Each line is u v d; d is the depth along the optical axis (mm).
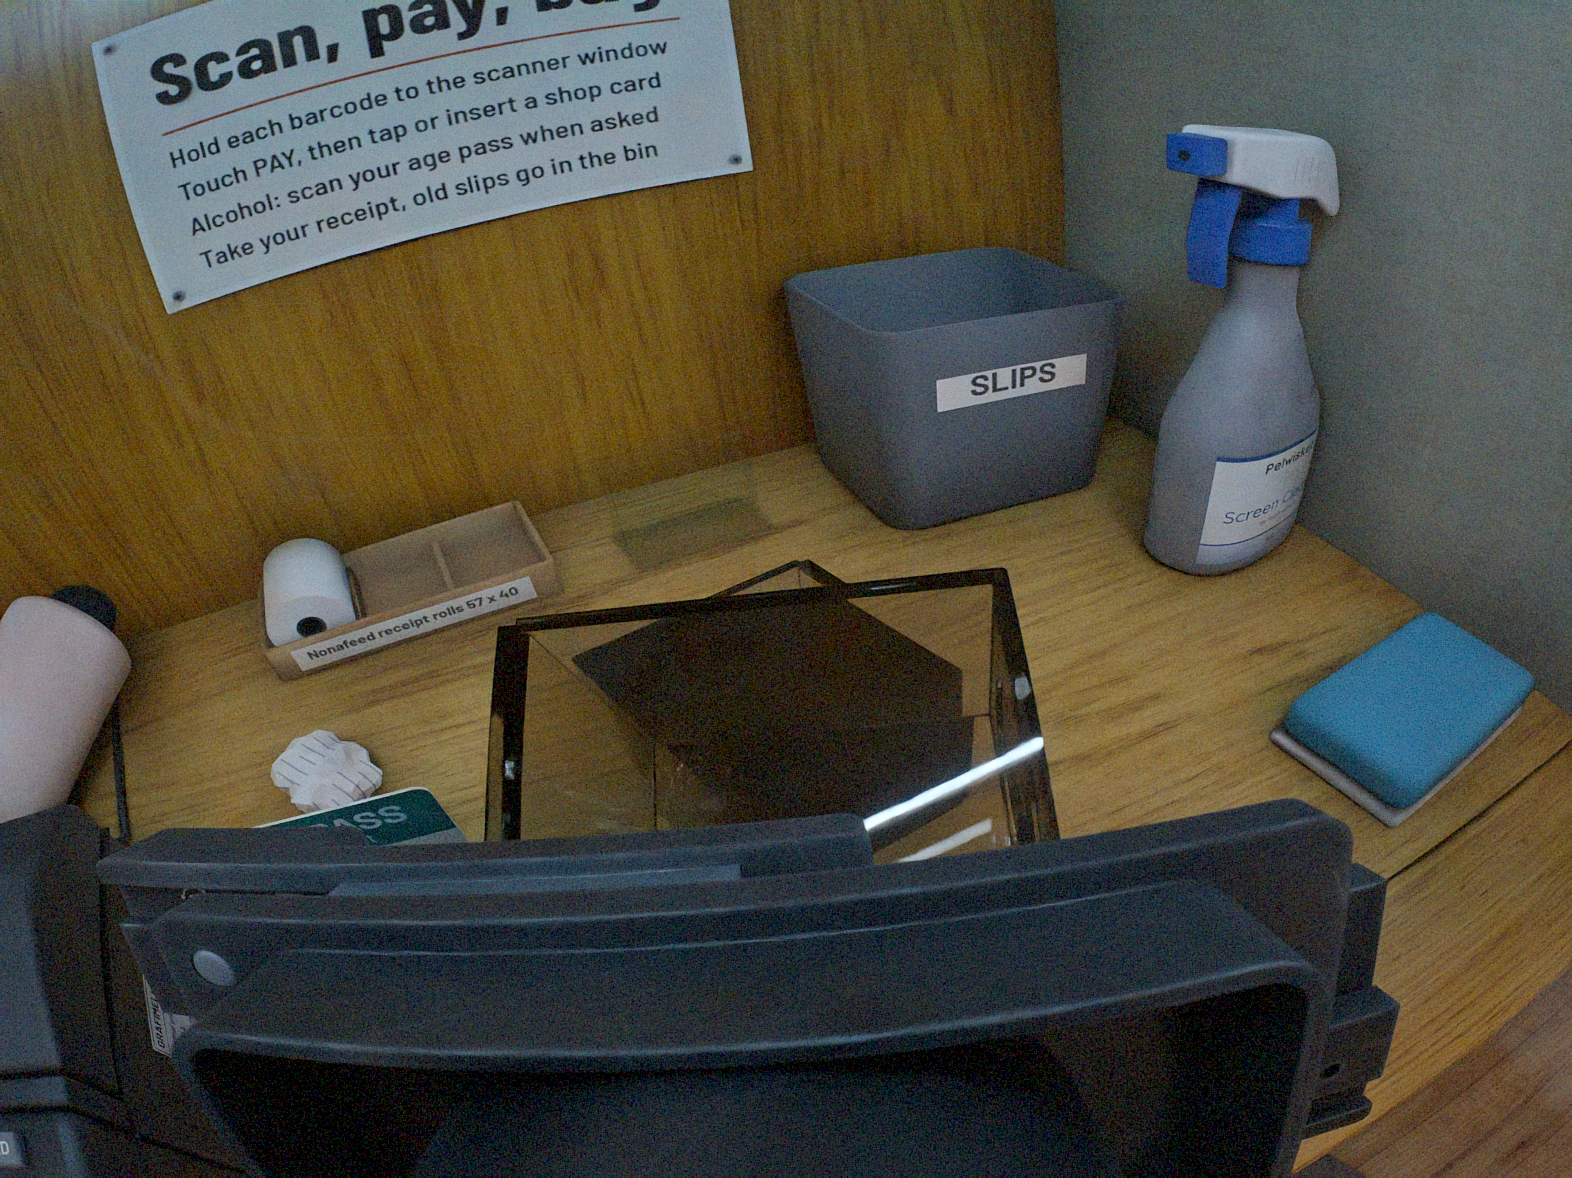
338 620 385
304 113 296
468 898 76
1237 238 304
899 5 360
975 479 425
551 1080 55
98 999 169
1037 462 431
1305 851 71
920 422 391
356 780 313
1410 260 295
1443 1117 776
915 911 71
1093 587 397
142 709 375
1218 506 364
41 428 332
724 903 72
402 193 341
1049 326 376
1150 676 349
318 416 397
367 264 360
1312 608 372
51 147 252
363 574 441
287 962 68
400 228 351
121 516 379
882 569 419
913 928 70
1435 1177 700
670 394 466
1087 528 433
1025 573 409
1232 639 362
